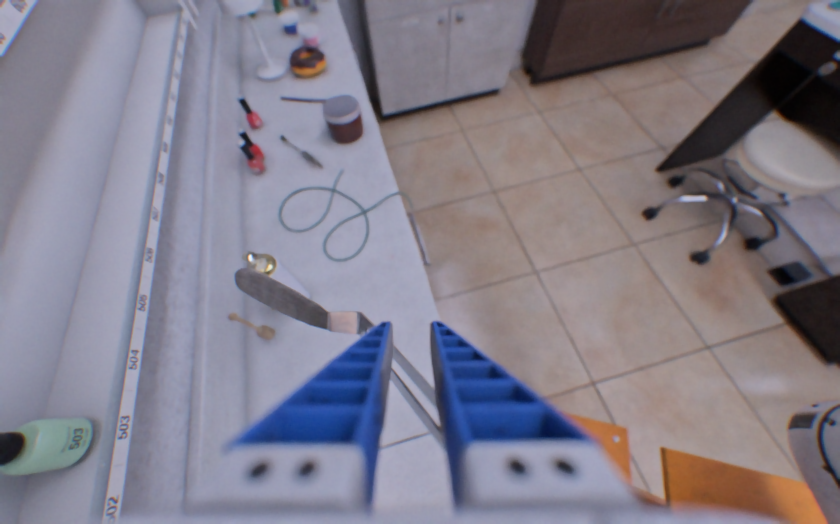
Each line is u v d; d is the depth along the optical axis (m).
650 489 1.034
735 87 1.210
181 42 0.439
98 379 0.224
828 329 1.111
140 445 0.291
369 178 0.641
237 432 0.412
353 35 1.676
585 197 1.596
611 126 1.819
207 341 0.401
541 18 1.753
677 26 1.851
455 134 1.862
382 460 0.411
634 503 0.050
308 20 0.953
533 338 1.283
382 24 1.421
